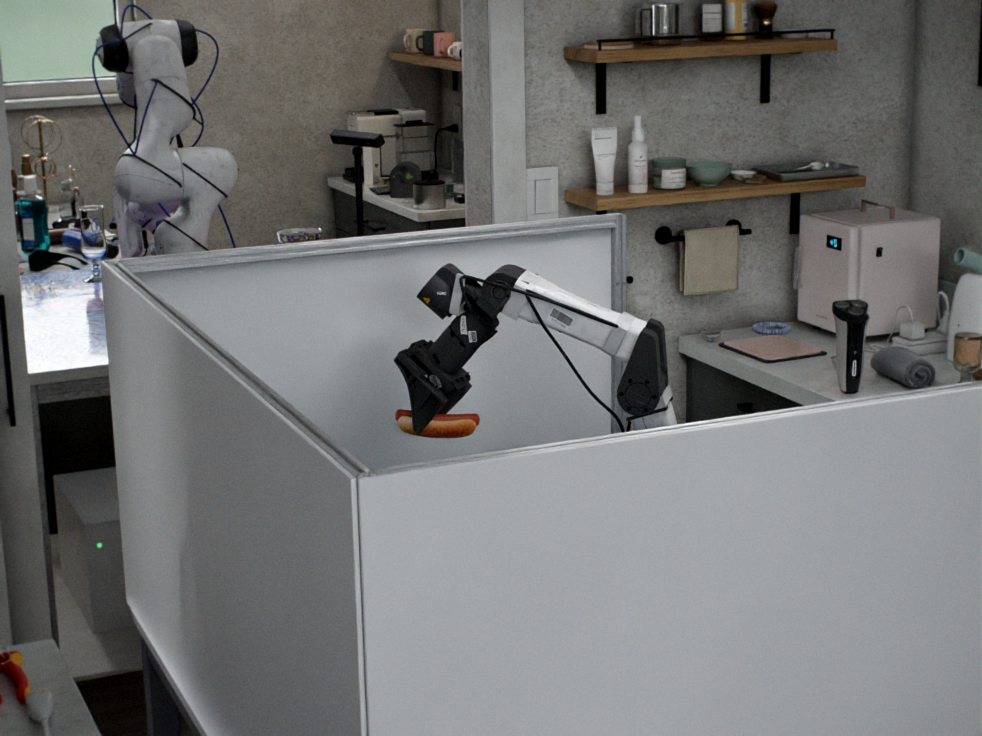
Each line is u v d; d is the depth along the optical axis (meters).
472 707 1.679
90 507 3.916
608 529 1.695
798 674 1.831
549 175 3.400
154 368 2.350
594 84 3.402
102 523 3.815
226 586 2.101
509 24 3.286
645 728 1.767
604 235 2.976
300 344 2.799
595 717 1.739
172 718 2.797
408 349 2.616
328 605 1.697
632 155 3.359
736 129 3.555
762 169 3.532
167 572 2.434
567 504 1.670
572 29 3.356
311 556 1.733
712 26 3.409
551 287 2.551
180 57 3.615
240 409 1.932
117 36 3.637
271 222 6.035
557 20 3.339
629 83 3.432
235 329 2.750
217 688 2.217
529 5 3.309
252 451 1.904
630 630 1.733
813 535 1.797
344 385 2.846
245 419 1.917
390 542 1.604
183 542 2.307
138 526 2.601
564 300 2.531
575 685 1.721
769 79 3.556
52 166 5.688
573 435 3.040
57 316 3.902
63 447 4.664
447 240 2.839
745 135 3.567
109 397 4.685
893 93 3.693
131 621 3.894
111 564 3.845
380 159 6.038
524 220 3.390
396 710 1.646
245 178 5.962
